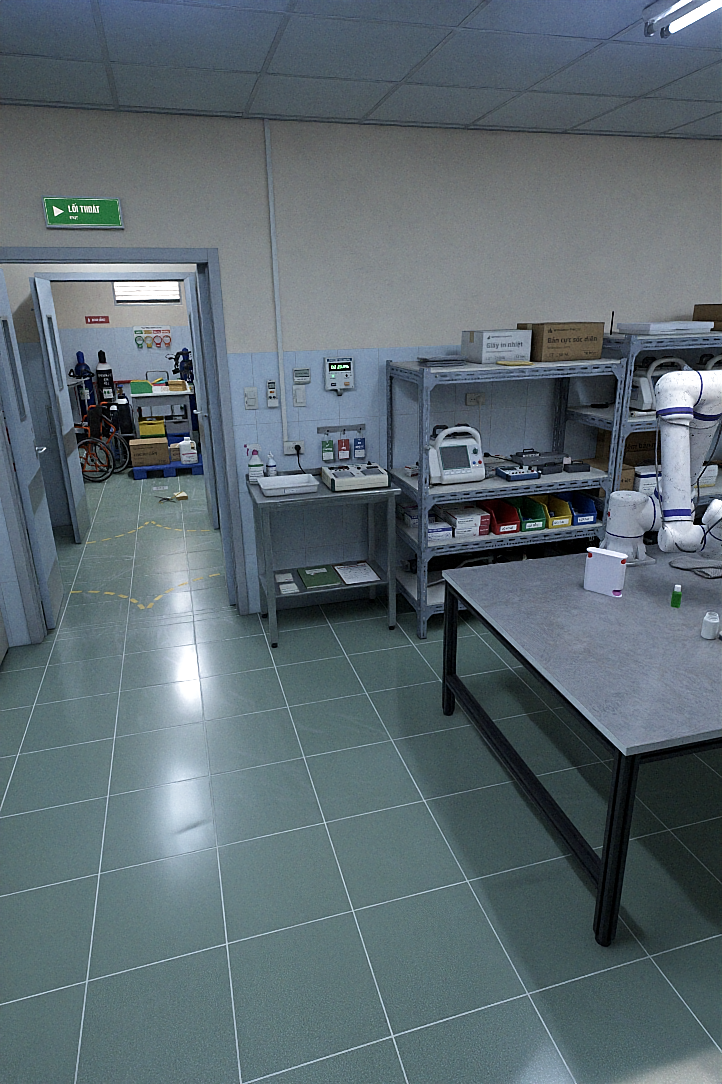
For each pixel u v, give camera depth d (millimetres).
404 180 3647
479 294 3965
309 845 2392
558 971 1929
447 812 2532
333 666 3574
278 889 2215
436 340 3982
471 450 3716
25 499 3785
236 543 4032
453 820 2492
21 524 3737
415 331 3930
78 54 2498
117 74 2711
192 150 3330
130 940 2051
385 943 2021
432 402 4099
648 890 2185
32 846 2420
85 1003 1871
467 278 3914
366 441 4063
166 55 2518
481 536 3776
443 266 3853
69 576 4875
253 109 3211
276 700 3276
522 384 4226
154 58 2545
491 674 3465
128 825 2505
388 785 2680
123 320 10103
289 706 3226
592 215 4001
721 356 4098
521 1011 1823
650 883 2211
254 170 3433
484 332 3562
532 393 4266
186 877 2271
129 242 3382
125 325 10132
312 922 2095
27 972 1963
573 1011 1821
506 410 4254
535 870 2268
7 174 3158
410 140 3591
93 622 4145
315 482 3656
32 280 4876
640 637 2307
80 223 3262
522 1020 1801
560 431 4322
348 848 2375
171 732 3047
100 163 3244
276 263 3588
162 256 3432
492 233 3871
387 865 2300
